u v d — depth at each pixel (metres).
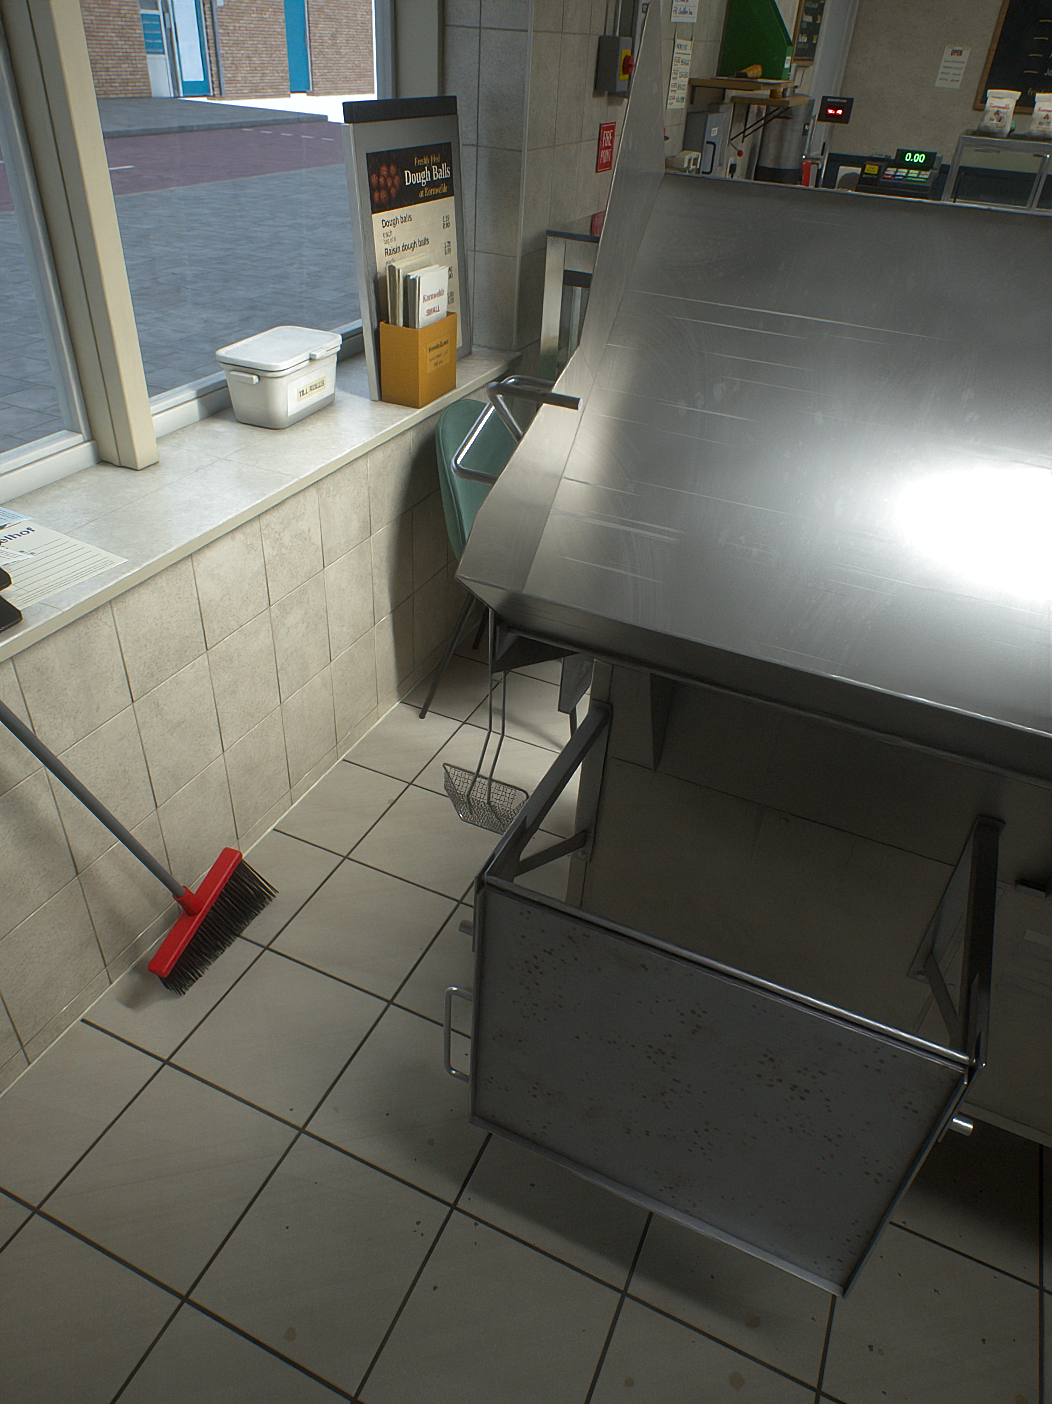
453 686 2.795
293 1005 1.867
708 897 1.490
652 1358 1.404
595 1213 1.571
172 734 1.831
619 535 0.952
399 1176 1.603
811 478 0.908
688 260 0.979
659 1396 1.366
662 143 0.971
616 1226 1.556
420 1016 1.865
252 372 2.056
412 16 2.391
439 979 1.937
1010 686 0.831
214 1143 1.632
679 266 0.981
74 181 1.618
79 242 1.679
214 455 1.999
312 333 2.252
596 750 1.425
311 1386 1.352
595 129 2.837
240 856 1.937
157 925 1.964
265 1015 1.845
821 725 1.249
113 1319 1.407
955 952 1.348
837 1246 1.144
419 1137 1.661
